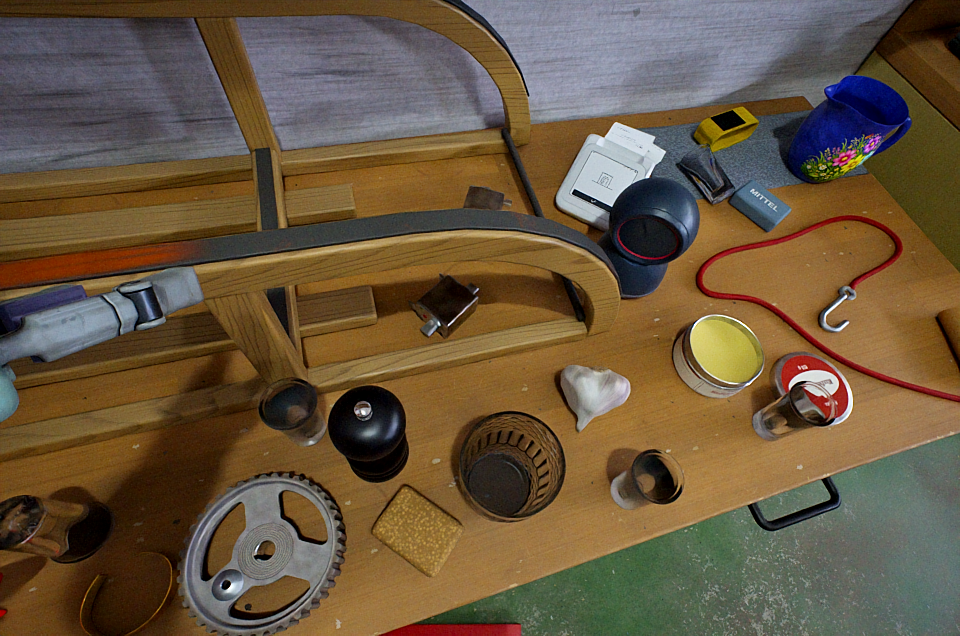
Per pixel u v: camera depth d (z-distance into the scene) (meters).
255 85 0.502
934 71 0.740
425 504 0.415
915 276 0.665
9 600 0.378
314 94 0.592
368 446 0.356
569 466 0.481
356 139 0.666
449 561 0.427
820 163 0.680
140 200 0.566
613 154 0.620
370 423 0.359
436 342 0.527
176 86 0.538
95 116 0.542
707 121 0.709
